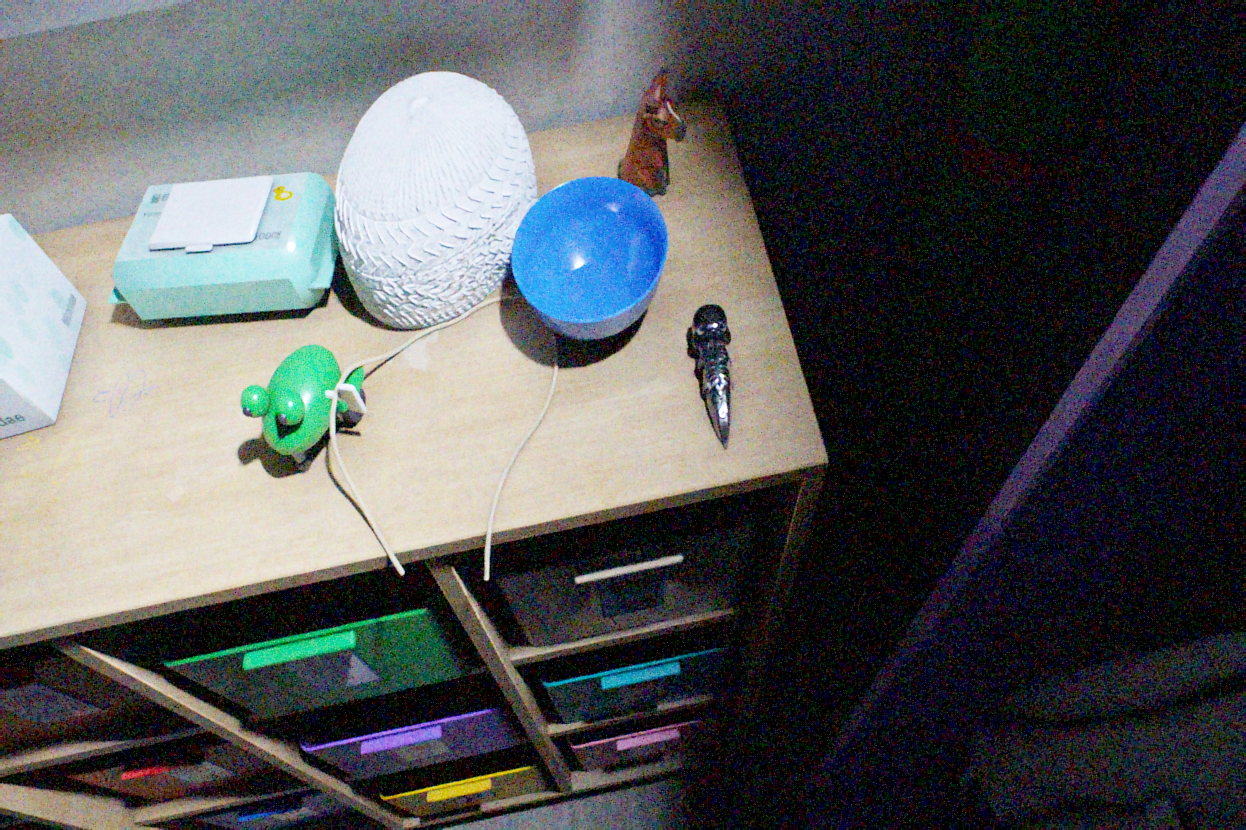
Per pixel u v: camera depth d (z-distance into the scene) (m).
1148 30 0.700
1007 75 0.561
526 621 0.663
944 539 1.279
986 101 0.586
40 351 0.564
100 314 0.623
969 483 1.164
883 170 0.809
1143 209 0.734
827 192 0.820
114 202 0.687
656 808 1.187
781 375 0.528
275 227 0.569
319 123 0.662
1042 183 0.603
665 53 0.665
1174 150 0.687
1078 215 0.831
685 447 0.506
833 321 0.992
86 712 0.684
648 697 0.899
